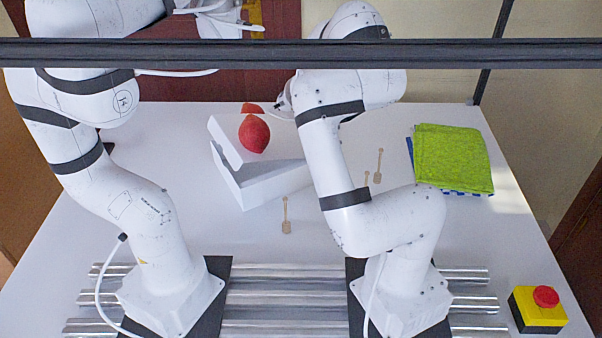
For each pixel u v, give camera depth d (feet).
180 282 2.346
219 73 4.795
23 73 1.576
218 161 3.485
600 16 4.229
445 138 3.741
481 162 3.487
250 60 1.205
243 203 3.195
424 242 2.021
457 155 3.573
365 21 1.963
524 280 2.798
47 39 1.218
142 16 1.538
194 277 2.409
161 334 2.382
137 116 4.186
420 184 1.993
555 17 4.239
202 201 3.340
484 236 3.065
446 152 3.602
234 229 3.130
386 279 2.307
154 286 2.322
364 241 1.826
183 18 4.360
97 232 3.121
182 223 3.177
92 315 2.641
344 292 2.629
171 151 3.790
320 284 2.785
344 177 1.818
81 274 2.859
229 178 3.306
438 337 2.396
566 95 4.855
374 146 3.819
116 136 3.955
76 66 1.220
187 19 4.367
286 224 3.049
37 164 5.327
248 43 1.204
